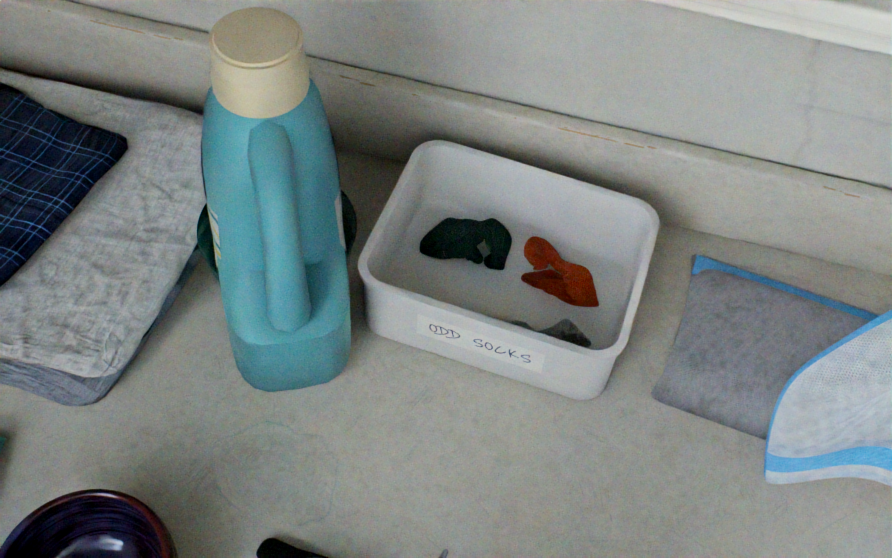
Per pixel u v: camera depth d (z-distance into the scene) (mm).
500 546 722
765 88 803
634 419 794
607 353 741
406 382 795
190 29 886
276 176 641
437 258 868
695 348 795
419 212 895
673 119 848
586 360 749
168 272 789
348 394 784
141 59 904
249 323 716
